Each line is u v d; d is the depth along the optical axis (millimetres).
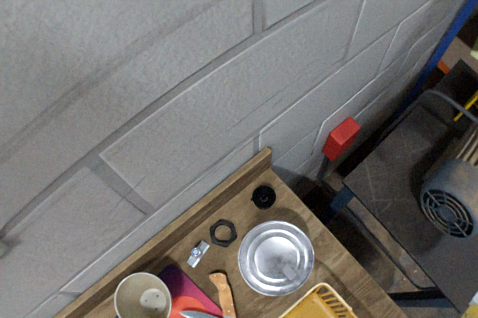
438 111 873
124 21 203
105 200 360
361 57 603
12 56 159
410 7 577
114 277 517
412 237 747
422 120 864
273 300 568
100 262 479
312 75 504
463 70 929
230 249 606
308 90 545
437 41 1103
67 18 170
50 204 290
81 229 367
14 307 377
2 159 207
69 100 220
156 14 218
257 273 510
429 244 737
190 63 288
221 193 568
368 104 994
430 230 750
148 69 257
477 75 921
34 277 362
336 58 519
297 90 509
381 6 474
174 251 608
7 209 246
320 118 722
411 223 760
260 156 584
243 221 624
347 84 672
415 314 1321
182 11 232
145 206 449
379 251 1282
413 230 753
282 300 567
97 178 318
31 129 211
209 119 390
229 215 629
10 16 141
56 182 276
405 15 593
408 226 758
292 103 539
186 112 345
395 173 810
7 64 160
